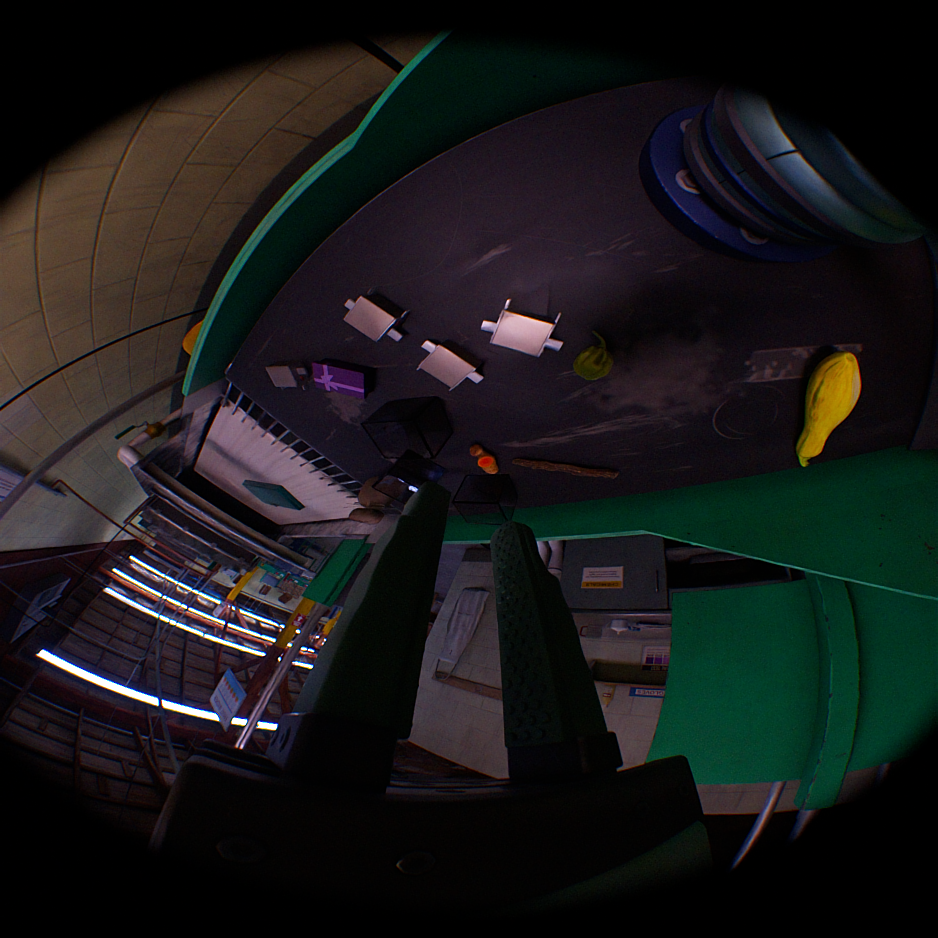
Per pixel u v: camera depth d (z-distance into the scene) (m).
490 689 1.628
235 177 0.302
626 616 1.263
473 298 0.240
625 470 0.382
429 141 0.086
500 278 0.216
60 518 1.306
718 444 0.293
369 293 0.242
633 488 0.407
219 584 8.868
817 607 0.176
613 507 0.436
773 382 0.202
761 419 0.242
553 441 0.376
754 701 0.145
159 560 1.964
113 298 0.487
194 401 0.451
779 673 0.154
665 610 1.129
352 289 0.254
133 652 2.844
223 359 0.379
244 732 0.376
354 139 0.063
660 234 0.134
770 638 0.199
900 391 0.107
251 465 0.843
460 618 2.321
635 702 1.102
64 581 1.757
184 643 4.342
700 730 0.152
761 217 0.053
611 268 0.178
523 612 0.072
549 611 0.069
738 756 0.090
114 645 2.588
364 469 0.574
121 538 4.370
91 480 1.554
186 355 1.429
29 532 0.859
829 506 0.209
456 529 0.612
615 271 0.179
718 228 0.090
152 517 0.962
